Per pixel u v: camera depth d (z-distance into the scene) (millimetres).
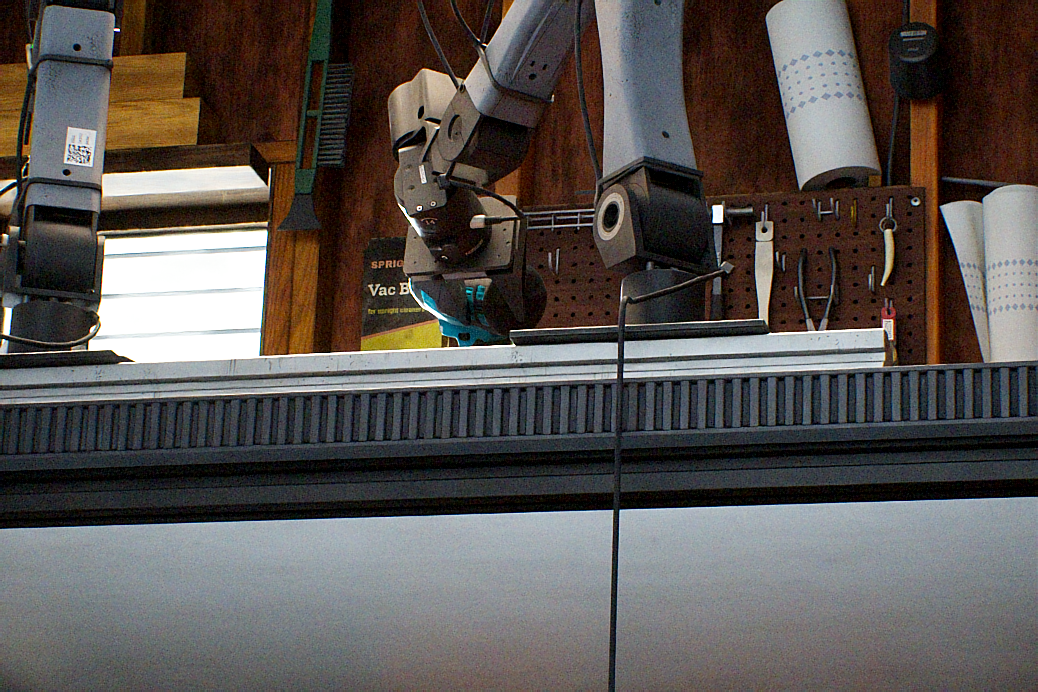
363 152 4612
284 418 2214
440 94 2671
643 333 2198
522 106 2562
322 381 2270
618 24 2386
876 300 4233
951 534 2410
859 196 4288
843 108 4316
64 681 3082
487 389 2183
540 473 2204
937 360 4192
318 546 2522
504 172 2606
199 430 2228
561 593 2645
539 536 2464
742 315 4275
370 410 2202
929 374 2102
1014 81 4388
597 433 2148
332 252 4546
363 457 2218
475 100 2563
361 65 4661
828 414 2111
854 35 4473
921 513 2354
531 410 2168
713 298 4254
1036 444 2111
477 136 2576
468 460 2211
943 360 4257
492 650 2871
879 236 4262
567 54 2549
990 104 4386
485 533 2462
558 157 4529
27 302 2403
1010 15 4422
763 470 2152
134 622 2816
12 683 3101
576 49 2390
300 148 4486
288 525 2461
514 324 2801
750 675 2932
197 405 2239
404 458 2224
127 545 2543
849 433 2115
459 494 2204
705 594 2629
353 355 2263
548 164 4529
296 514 2262
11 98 4590
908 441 2132
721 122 4481
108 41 2537
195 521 2291
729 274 2313
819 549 2469
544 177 4524
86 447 2247
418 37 4652
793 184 4422
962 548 2449
